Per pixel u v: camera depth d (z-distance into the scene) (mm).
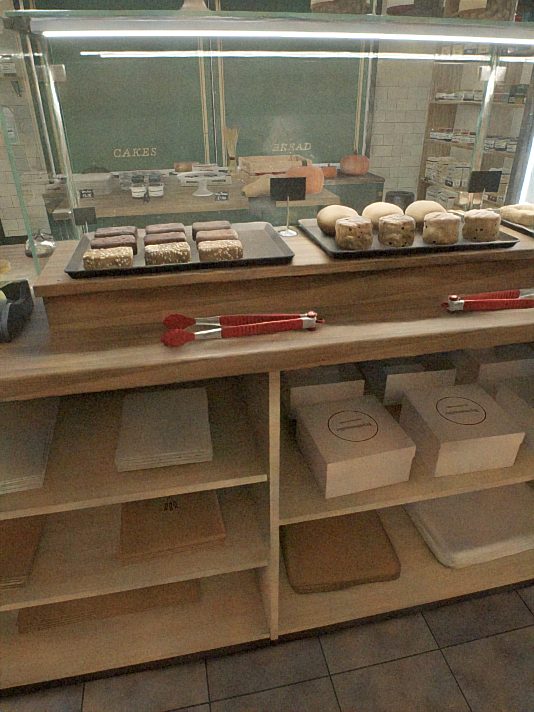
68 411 1075
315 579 1230
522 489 1473
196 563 1013
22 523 1074
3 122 698
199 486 878
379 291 866
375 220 949
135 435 951
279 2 3765
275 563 986
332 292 848
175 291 787
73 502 836
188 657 1181
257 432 961
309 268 806
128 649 1105
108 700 1112
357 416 1099
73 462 927
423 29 911
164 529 1054
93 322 784
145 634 1137
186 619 1171
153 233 892
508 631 1249
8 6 3434
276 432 817
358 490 1028
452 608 1310
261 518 1046
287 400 1262
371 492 1028
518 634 1241
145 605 1185
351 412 1112
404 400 1183
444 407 1126
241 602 1210
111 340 749
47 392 674
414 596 1219
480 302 819
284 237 948
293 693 1126
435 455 1048
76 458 937
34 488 860
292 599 1217
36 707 1096
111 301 773
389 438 1028
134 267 750
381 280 856
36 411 1025
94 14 767
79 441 982
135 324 799
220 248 790
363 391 1259
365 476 1012
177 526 1062
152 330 779
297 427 1146
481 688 1127
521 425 1168
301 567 1262
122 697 1118
